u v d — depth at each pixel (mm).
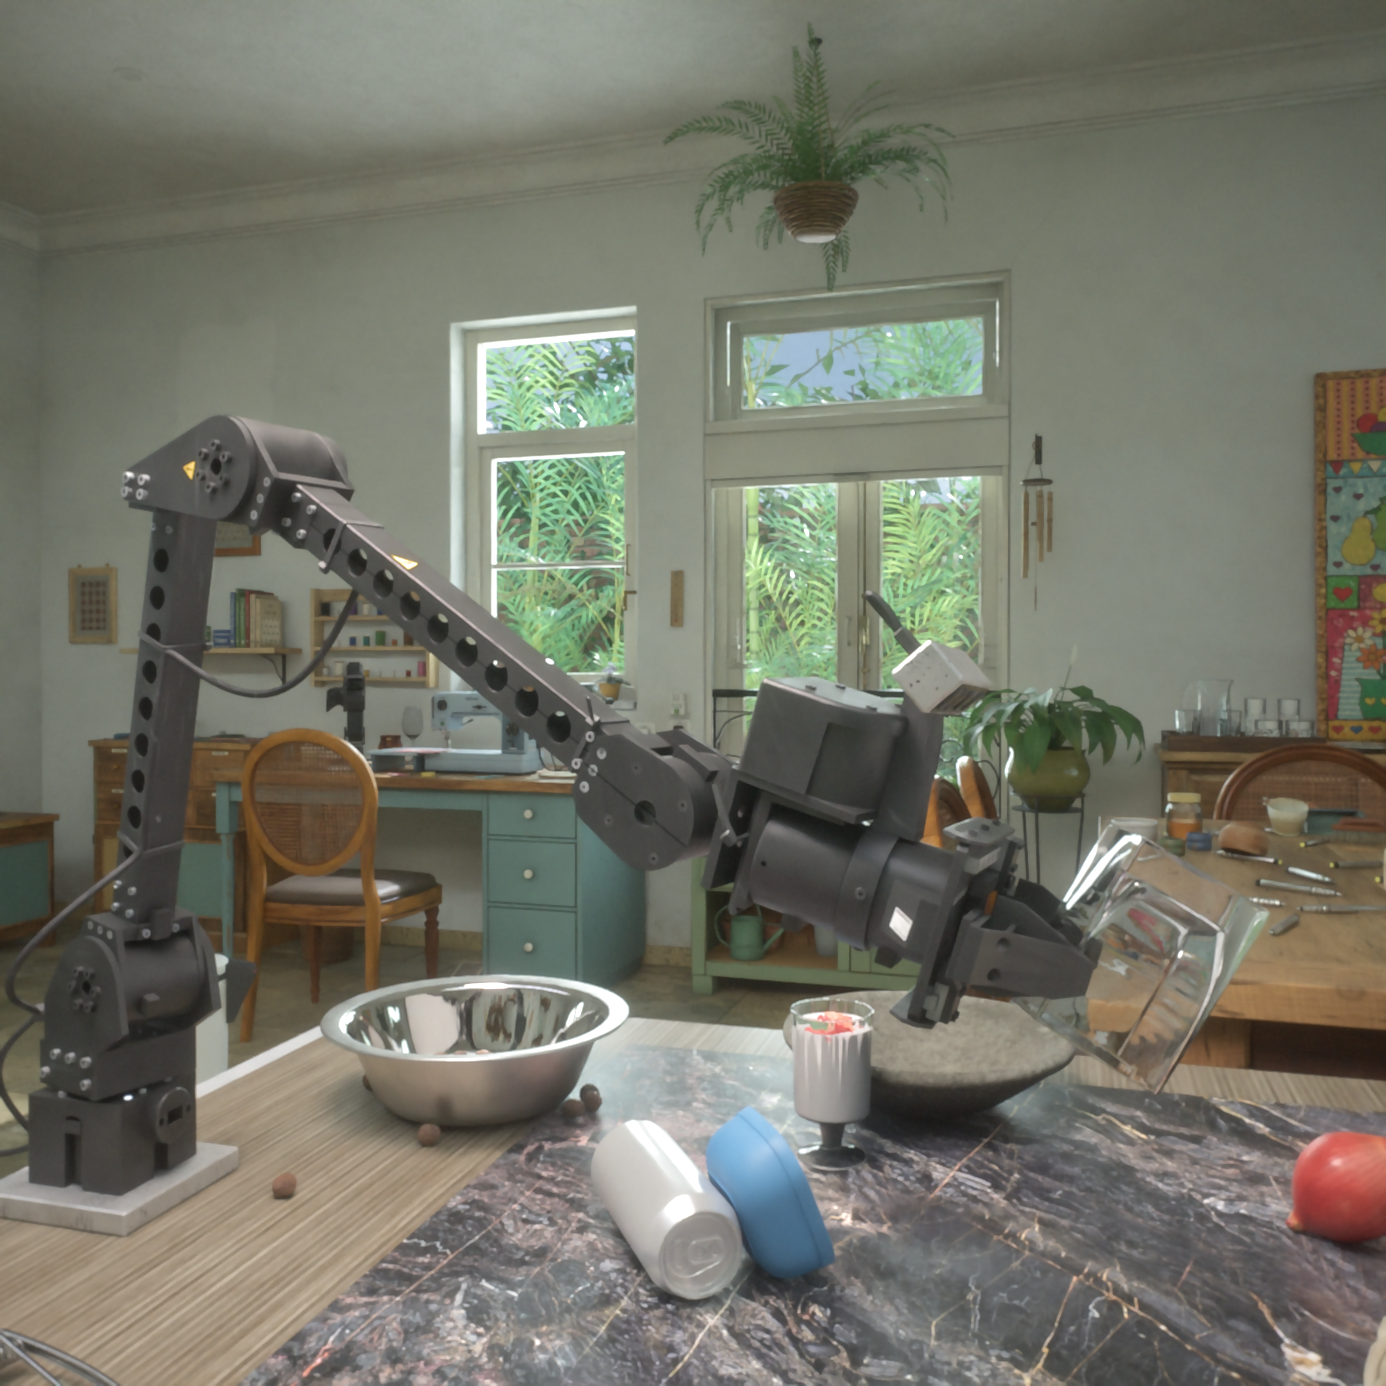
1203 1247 864
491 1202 937
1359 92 4052
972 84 4279
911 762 609
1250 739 3772
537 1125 1094
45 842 5096
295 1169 1001
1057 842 4376
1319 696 4019
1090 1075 1231
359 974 4673
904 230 4518
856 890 596
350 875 4061
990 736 4172
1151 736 4278
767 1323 764
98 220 5494
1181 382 4238
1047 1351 733
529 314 4977
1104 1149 1040
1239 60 4053
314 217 5241
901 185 4520
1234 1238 878
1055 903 631
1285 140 4132
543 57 4090
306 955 4852
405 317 5147
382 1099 1101
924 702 575
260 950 3868
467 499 5213
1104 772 4326
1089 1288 807
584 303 4903
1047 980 544
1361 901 1944
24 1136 3055
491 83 4272
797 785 608
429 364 5115
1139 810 4292
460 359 5165
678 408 4788
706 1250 788
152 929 920
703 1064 1262
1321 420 4064
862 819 600
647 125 4603
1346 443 4037
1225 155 4189
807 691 608
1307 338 4118
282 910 3855
